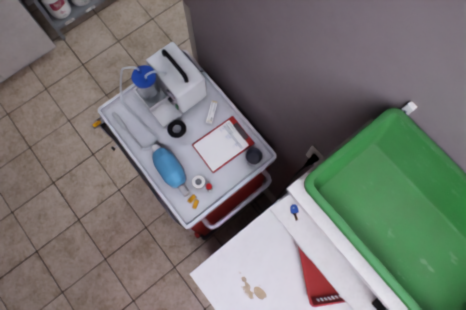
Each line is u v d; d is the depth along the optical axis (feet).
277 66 3.391
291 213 3.446
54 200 7.641
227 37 3.959
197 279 4.492
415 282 2.255
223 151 4.707
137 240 7.424
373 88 2.409
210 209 4.455
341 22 2.254
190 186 4.586
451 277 2.265
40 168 7.833
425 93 2.049
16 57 7.818
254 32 3.338
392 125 2.276
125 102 4.903
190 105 4.749
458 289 2.245
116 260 7.310
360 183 2.428
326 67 2.715
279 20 2.843
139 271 7.255
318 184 2.304
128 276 7.227
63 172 7.812
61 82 8.411
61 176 7.789
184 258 7.336
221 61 4.644
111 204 7.626
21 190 7.695
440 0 1.615
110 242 7.409
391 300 2.234
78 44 8.695
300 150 4.320
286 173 5.460
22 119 8.147
